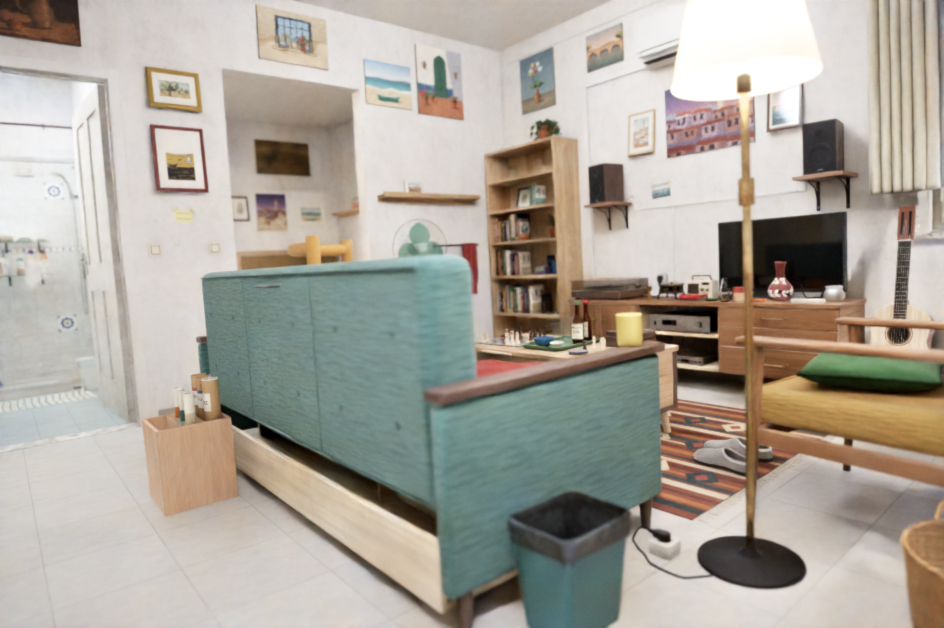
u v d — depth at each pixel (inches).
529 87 195.10
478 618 56.05
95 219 145.59
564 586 49.28
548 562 50.25
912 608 49.67
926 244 116.55
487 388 53.41
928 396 63.15
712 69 64.95
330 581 64.18
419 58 183.02
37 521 83.75
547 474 59.21
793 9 52.99
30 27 119.98
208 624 56.99
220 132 146.35
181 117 140.39
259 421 88.60
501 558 55.46
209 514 83.96
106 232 138.05
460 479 51.95
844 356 68.83
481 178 201.70
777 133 136.87
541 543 50.16
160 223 138.26
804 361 121.59
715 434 107.83
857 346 60.66
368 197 173.91
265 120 279.91
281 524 79.53
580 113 180.84
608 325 159.97
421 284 52.59
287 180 291.68
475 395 52.54
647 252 167.35
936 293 116.02
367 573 65.54
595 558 50.79
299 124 291.61
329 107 264.28
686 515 75.26
